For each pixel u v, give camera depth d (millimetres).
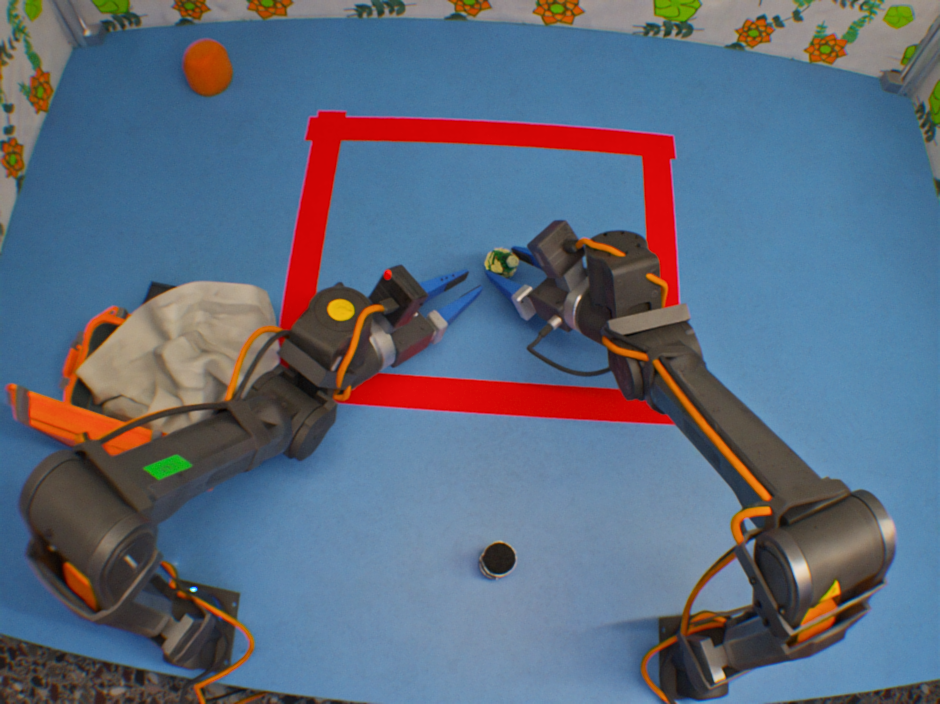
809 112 1052
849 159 1028
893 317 947
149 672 1428
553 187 993
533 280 950
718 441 522
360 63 1055
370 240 963
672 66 1068
